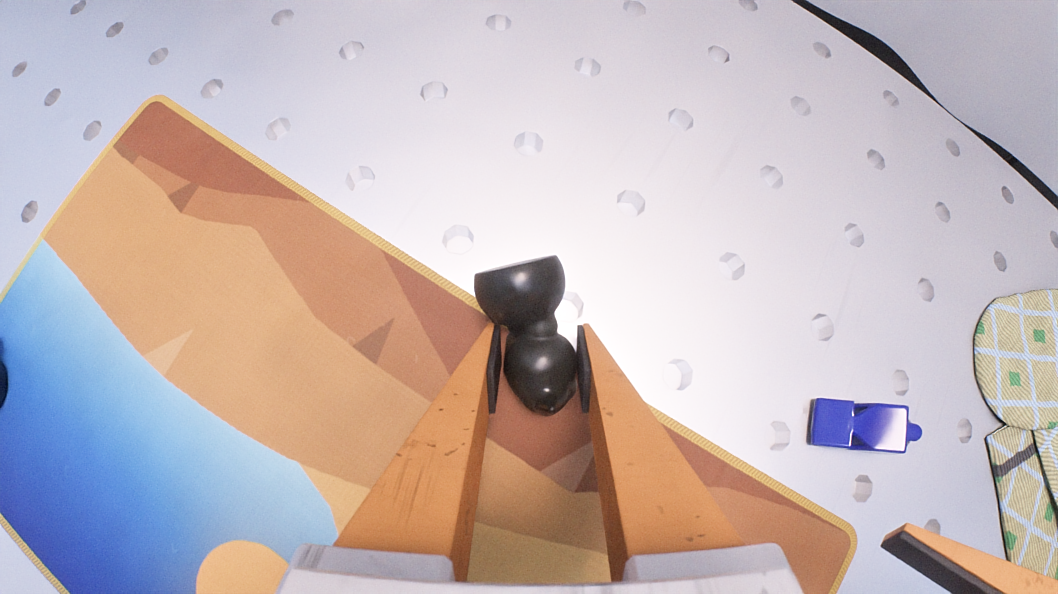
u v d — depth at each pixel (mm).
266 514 164
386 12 229
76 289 178
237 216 193
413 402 180
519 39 229
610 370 144
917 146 236
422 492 96
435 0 233
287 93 213
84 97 206
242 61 216
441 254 197
